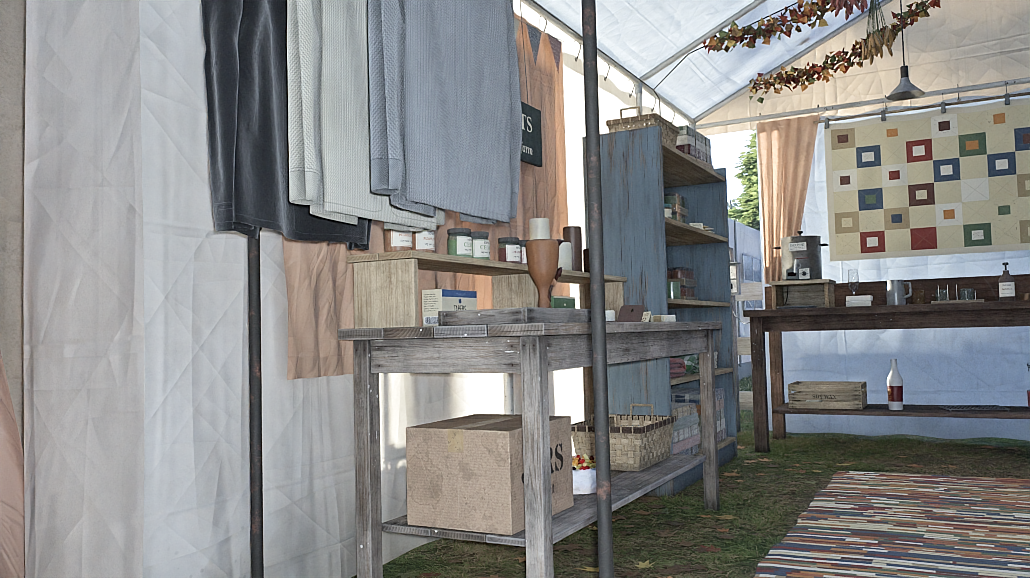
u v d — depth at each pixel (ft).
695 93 17.602
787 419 17.809
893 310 14.601
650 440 10.017
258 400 5.987
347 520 7.925
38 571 5.117
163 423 6.185
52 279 5.178
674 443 12.261
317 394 7.681
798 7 14.124
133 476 4.840
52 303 5.161
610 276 11.092
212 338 6.652
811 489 12.002
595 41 4.825
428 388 9.265
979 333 16.144
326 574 7.650
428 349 7.019
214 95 5.246
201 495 6.446
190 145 6.559
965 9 16.499
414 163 4.723
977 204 16.015
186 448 6.358
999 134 15.879
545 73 12.058
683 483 12.283
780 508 10.615
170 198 6.354
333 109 5.049
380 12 4.681
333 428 7.849
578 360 7.241
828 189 17.309
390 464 8.602
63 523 5.014
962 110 16.193
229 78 5.187
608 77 14.670
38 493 5.137
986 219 15.936
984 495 11.263
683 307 14.887
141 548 4.775
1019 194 15.692
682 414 12.717
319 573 7.590
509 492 6.861
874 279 17.113
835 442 16.551
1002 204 15.822
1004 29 16.175
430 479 7.233
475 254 8.634
